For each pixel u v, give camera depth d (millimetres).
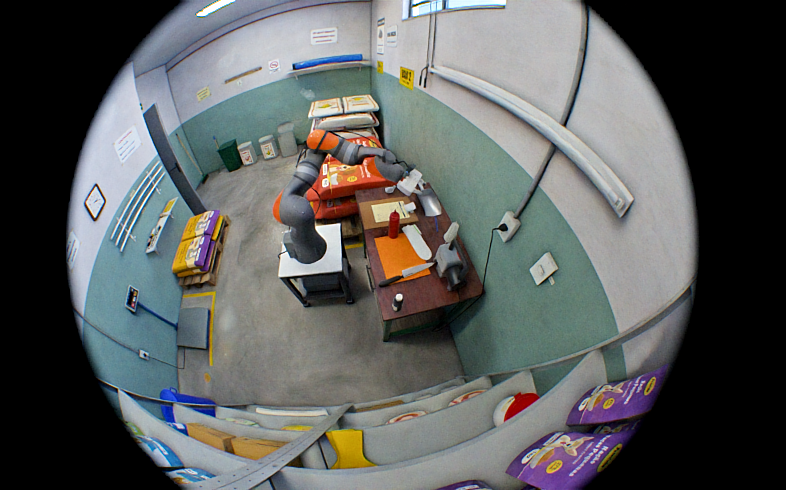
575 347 431
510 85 525
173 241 1615
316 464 399
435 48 869
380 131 2934
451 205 1330
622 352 210
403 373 1425
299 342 1542
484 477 161
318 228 1456
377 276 1047
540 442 175
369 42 2147
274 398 1214
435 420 532
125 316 597
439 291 1000
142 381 482
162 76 880
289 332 1585
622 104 126
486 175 893
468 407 552
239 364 1340
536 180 574
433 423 525
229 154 2784
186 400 688
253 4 743
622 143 190
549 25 171
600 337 324
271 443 401
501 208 840
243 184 2808
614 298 292
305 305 1673
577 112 305
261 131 2986
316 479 173
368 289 1856
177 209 1713
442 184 1393
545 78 353
